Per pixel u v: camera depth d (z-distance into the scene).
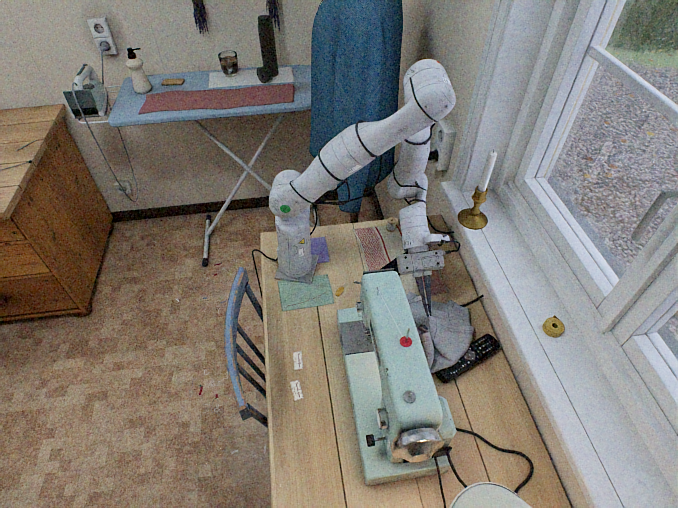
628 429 0.828
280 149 2.336
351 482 0.913
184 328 2.029
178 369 1.888
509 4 0.922
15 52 1.774
